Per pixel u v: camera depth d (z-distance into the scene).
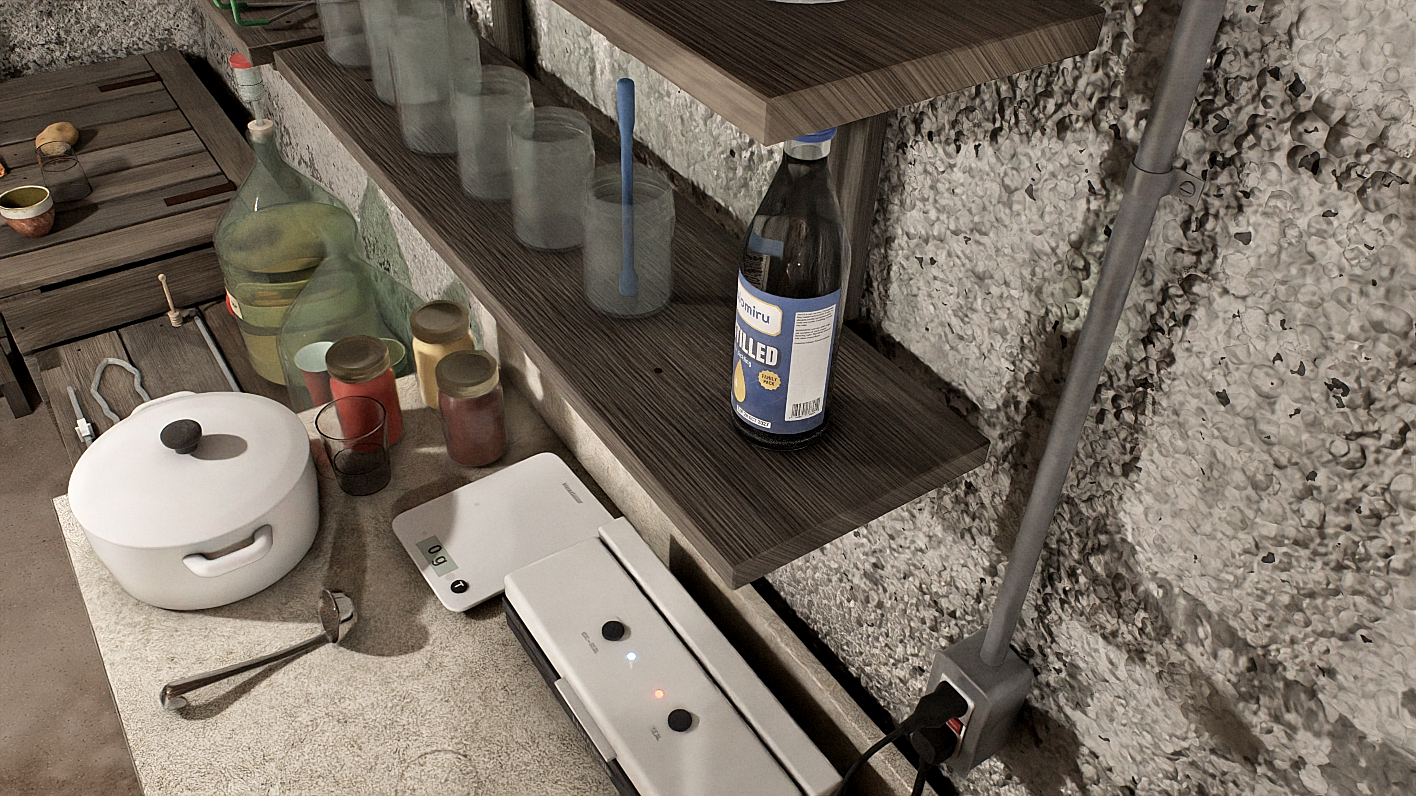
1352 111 0.490
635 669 1.042
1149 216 0.568
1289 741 0.635
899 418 0.750
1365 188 0.499
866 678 1.047
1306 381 0.555
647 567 1.137
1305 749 0.627
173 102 2.512
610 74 1.063
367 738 1.078
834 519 0.676
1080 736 0.801
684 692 1.025
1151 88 0.572
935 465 0.715
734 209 0.962
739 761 0.972
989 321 0.738
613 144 1.039
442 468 1.370
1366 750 0.602
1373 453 0.539
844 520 0.683
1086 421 0.695
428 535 1.260
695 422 0.739
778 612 1.150
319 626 1.179
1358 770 0.607
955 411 0.799
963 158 0.701
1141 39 0.567
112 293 2.033
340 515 1.304
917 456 0.721
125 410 1.883
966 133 0.692
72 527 1.276
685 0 0.538
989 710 0.795
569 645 1.061
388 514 1.308
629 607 1.099
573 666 1.043
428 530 1.266
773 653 1.096
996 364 0.746
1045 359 0.705
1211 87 0.544
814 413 0.701
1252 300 0.568
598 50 1.066
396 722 1.093
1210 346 0.597
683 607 1.099
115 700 1.103
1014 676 0.808
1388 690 0.579
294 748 1.067
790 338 0.655
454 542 1.253
